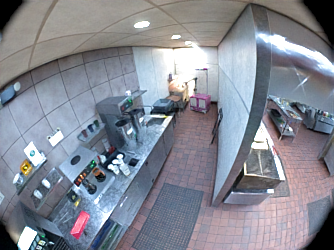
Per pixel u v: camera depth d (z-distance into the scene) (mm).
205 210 1649
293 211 796
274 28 295
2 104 289
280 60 398
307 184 976
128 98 1529
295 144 2100
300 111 3483
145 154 1820
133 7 456
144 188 1831
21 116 580
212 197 1741
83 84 1359
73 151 1318
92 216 966
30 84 627
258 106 628
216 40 2146
